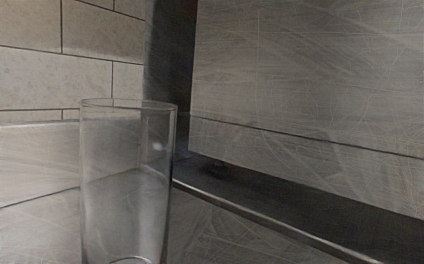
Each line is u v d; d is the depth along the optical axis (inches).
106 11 15.59
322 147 13.53
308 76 13.71
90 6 14.79
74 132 14.10
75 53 14.53
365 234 12.32
